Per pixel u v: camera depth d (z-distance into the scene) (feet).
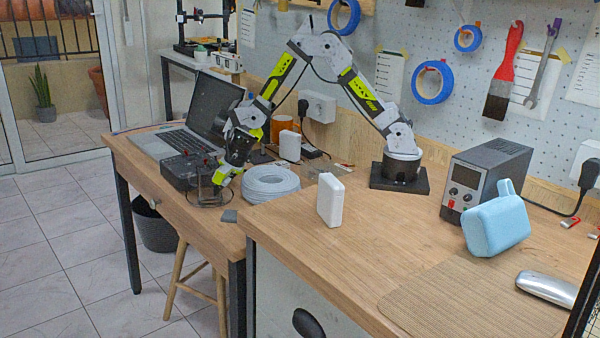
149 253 7.403
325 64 4.964
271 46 5.646
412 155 3.541
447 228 3.098
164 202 4.523
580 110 3.114
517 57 3.346
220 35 11.453
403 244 2.897
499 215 2.722
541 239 3.025
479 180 2.882
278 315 3.287
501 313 2.346
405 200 3.440
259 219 3.099
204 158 4.561
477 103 3.684
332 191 2.903
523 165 3.166
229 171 3.799
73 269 6.958
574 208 3.299
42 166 9.945
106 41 9.836
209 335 5.860
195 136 5.437
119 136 5.448
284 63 3.382
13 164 9.691
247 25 5.925
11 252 7.284
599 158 2.960
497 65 3.482
